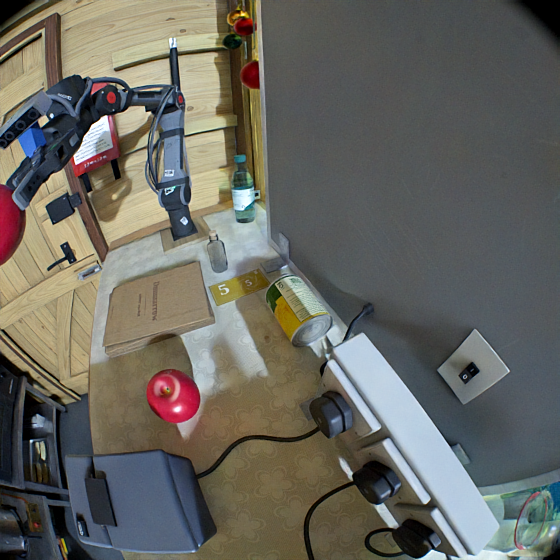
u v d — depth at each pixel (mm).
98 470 137
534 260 79
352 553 127
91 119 180
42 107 73
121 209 680
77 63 212
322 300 432
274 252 571
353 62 140
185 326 391
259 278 501
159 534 100
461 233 141
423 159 146
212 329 410
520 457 76
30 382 817
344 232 303
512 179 76
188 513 136
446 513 75
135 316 401
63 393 1045
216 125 611
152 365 352
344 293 356
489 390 133
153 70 389
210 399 314
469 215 127
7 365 639
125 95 228
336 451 251
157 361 359
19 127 68
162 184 520
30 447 577
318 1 96
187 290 450
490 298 128
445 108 97
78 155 406
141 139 524
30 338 695
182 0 202
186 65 426
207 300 433
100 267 733
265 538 158
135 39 262
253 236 629
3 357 599
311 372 345
